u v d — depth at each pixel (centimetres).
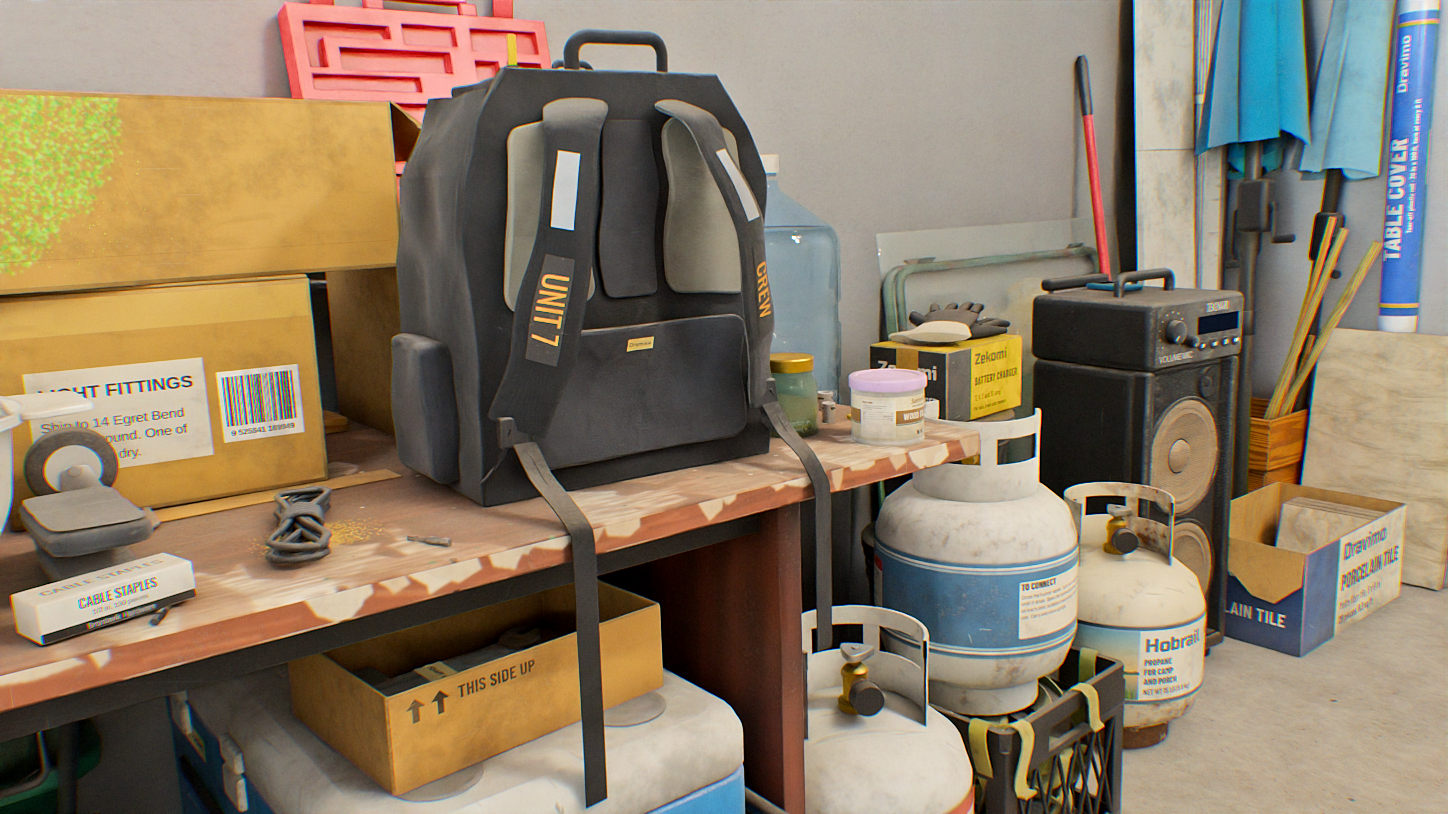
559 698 119.0
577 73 113.4
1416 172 284.2
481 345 111.2
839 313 240.0
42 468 106.6
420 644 134.0
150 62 154.2
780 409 127.5
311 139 123.2
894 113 242.4
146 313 114.5
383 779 108.7
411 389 117.5
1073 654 187.8
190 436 118.3
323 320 172.8
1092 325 228.7
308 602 90.9
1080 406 234.2
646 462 124.1
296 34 160.3
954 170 256.5
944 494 170.4
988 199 265.1
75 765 112.6
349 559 99.5
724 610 136.1
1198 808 191.1
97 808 162.4
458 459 117.6
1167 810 190.7
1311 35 307.0
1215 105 285.5
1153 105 286.7
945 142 253.4
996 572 163.9
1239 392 291.4
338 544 103.9
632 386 120.9
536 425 110.8
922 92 246.8
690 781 118.3
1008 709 174.6
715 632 138.2
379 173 128.6
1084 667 184.6
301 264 123.9
